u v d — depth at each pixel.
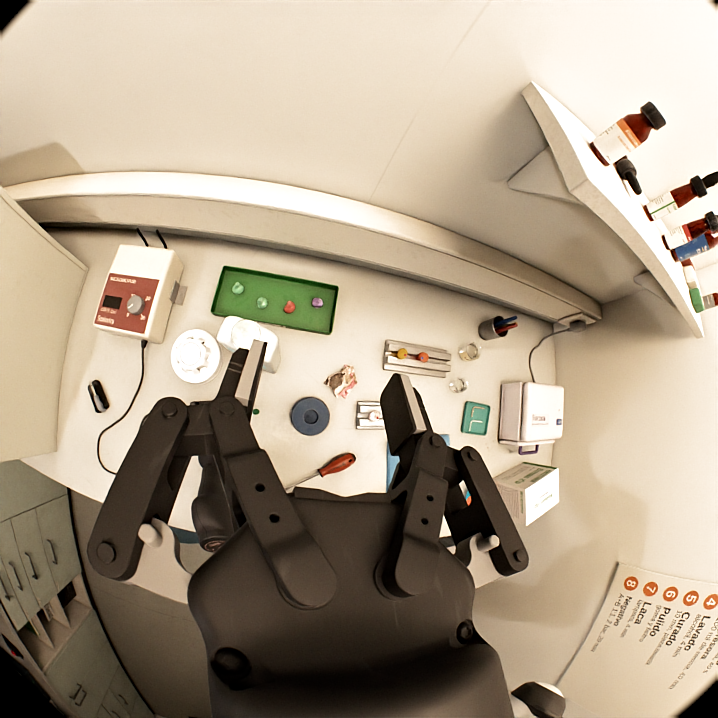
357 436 0.522
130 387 0.396
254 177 0.350
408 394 0.127
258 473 0.064
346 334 0.554
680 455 0.306
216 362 0.440
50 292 0.276
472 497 0.093
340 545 0.061
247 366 0.100
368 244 0.441
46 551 0.381
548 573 0.523
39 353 0.261
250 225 0.400
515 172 0.292
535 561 0.587
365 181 0.358
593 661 0.201
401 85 0.202
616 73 0.103
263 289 0.516
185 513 0.384
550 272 0.516
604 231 0.343
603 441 0.527
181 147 0.269
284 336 0.515
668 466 0.328
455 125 0.243
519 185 0.286
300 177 0.354
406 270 0.516
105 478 0.335
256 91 0.206
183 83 0.170
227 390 0.091
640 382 0.458
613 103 0.138
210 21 0.104
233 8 0.098
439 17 0.118
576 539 0.495
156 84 0.157
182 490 0.393
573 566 0.460
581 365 0.650
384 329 0.582
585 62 0.111
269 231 0.417
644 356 0.456
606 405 0.545
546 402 0.570
